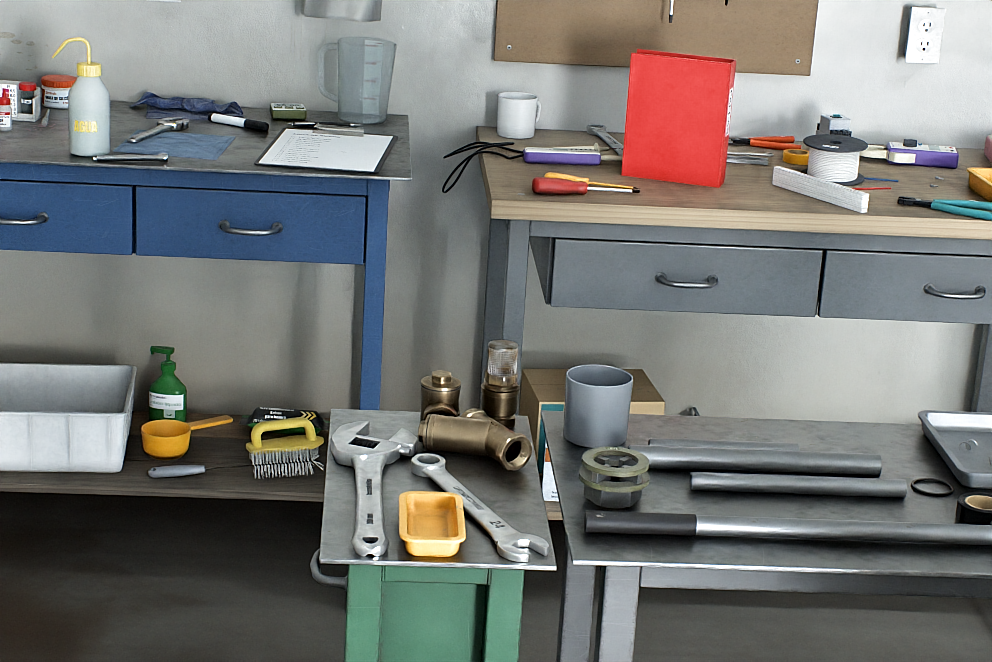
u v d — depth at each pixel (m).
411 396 4.271
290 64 4.031
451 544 2.058
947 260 3.614
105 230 3.569
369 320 3.646
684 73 3.643
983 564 2.108
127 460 3.934
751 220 3.538
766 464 2.313
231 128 3.836
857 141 3.798
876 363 4.302
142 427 3.957
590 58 4.040
